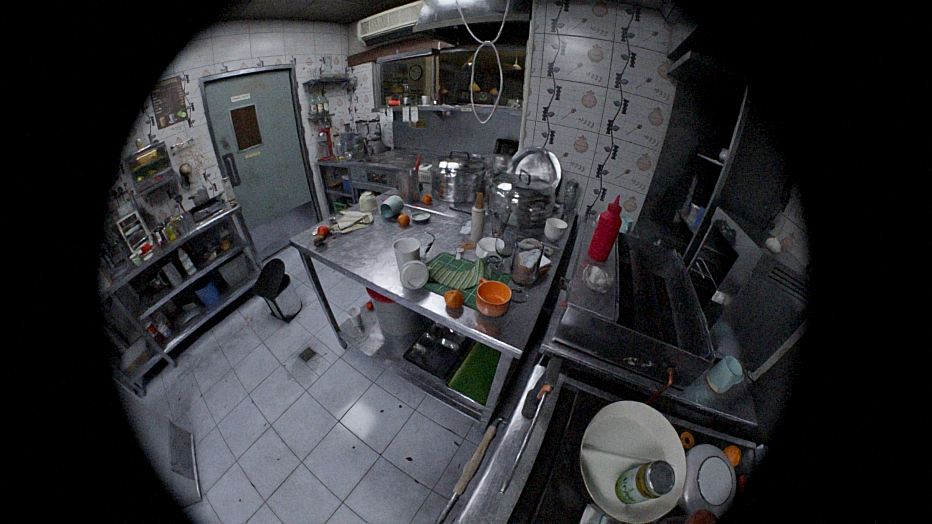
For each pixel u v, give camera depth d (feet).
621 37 2.487
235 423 3.581
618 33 2.468
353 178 7.708
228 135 5.249
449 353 4.587
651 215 3.864
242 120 9.008
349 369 4.998
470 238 3.523
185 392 3.743
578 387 1.868
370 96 8.077
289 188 8.088
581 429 1.579
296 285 7.083
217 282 5.831
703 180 2.948
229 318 5.785
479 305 2.279
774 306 1.237
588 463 1.315
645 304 2.177
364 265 2.970
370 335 4.970
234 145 5.575
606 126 3.581
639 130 3.289
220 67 3.838
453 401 3.938
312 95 7.018
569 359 2.150
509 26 4.637
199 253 5.306
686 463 1.037
